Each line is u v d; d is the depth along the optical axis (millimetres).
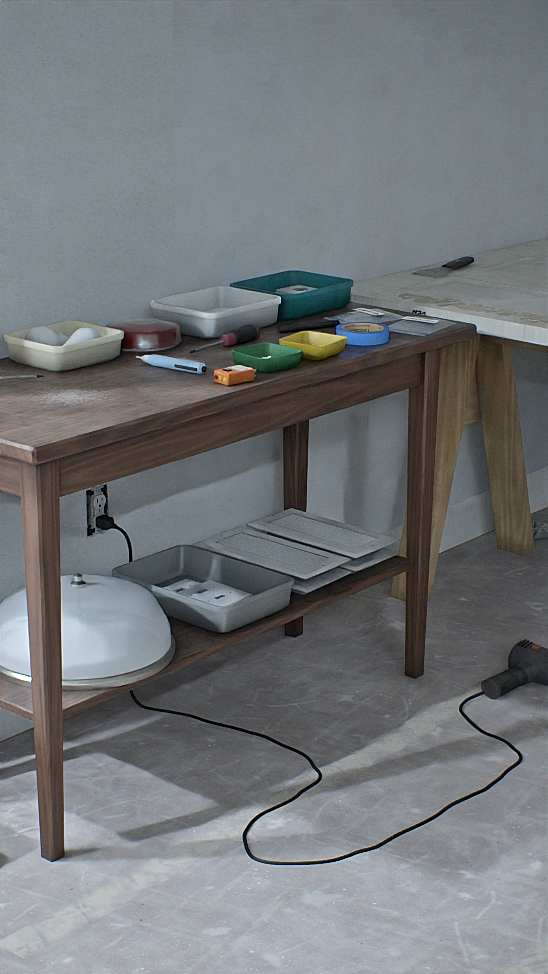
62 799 3045
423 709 3658
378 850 3109
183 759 3436
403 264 4206
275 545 3662
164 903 2938
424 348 3473
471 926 2878
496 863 3069
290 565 3548
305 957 2789
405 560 3742
